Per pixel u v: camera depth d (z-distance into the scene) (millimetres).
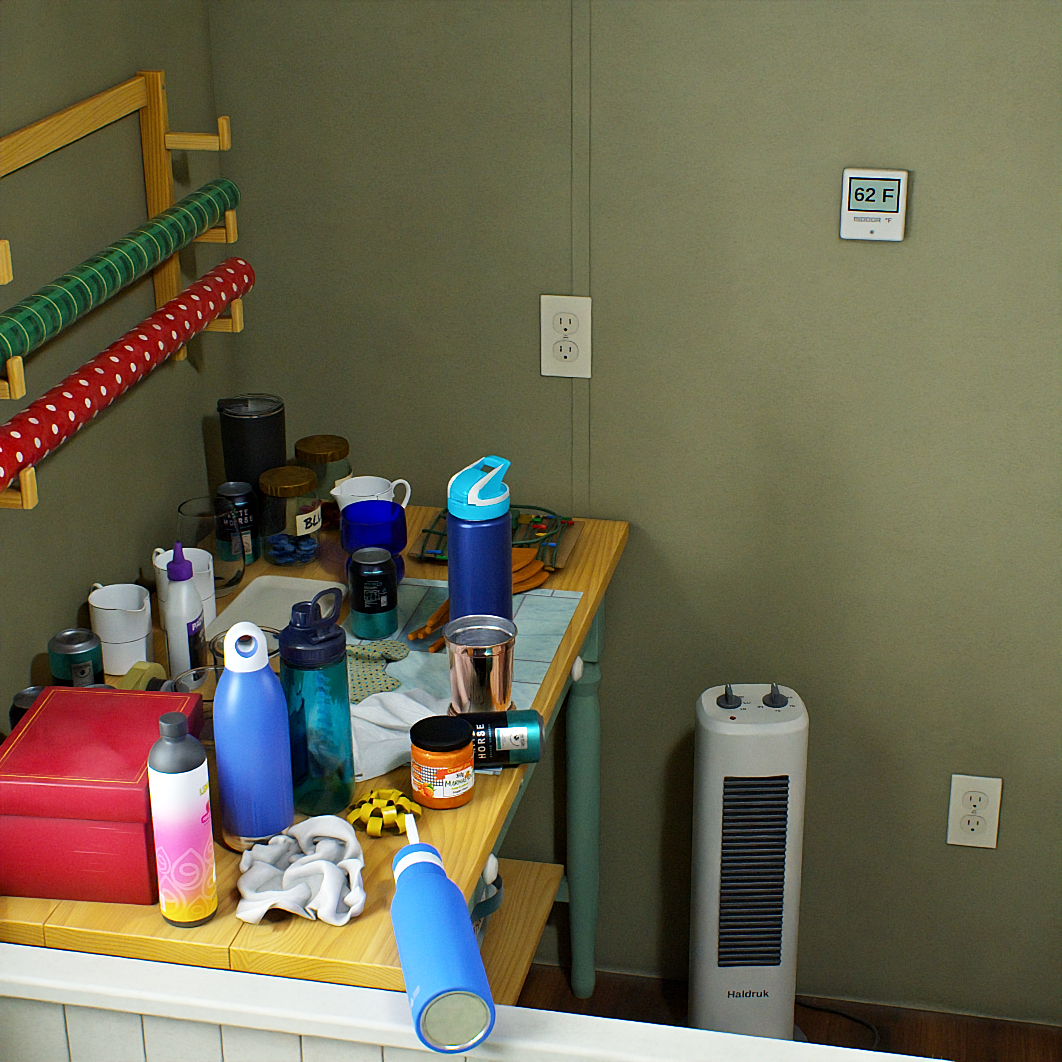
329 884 1894
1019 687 2767
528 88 2592
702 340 2673
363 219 2709
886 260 2579
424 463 2830
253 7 2629
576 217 2642
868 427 2670
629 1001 3026
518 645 2426
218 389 2783
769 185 2574
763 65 2517
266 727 1942
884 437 2670
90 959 1837
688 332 2673
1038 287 2550
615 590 2842
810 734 2864
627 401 2729
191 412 2691
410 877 1856
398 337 2764
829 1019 2981
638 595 2837
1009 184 2509
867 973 2997
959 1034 2945
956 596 2735
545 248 2670
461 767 2059
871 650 2793
